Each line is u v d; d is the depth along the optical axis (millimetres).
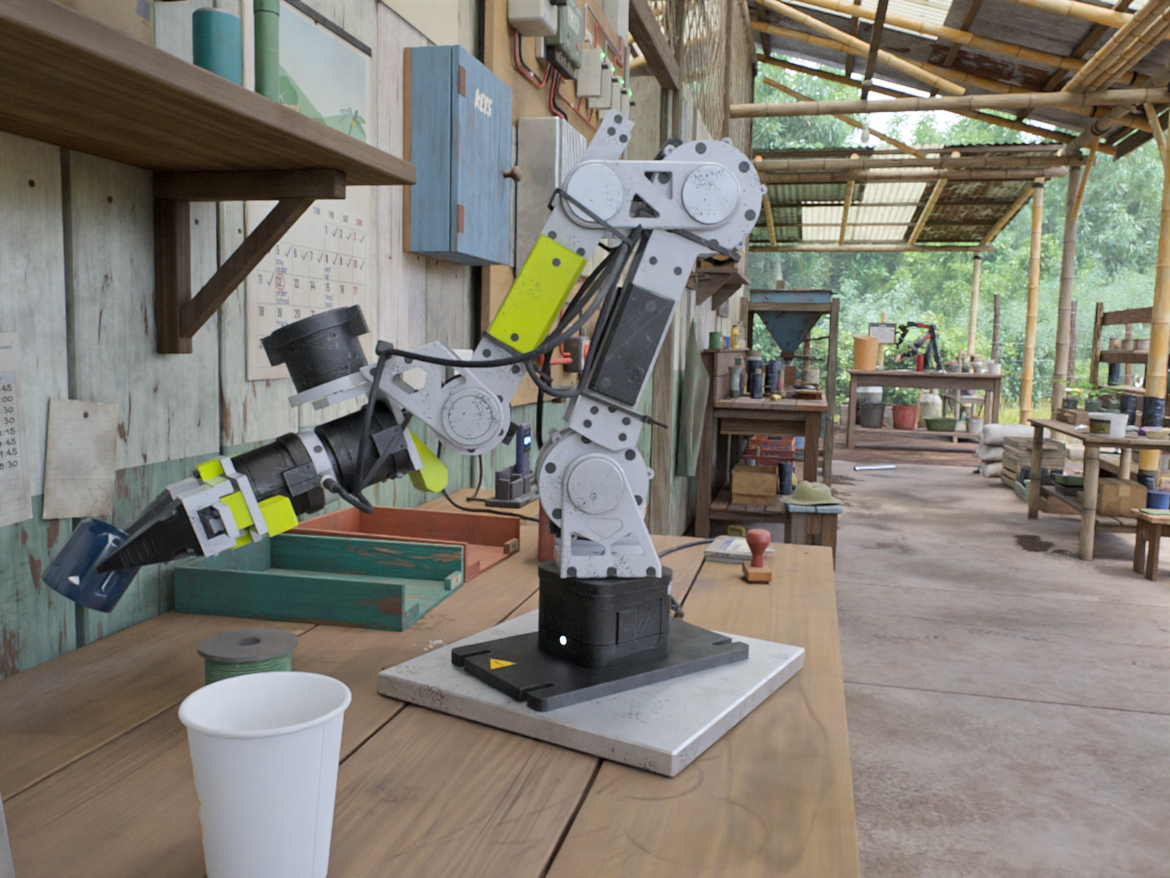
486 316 1719
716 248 702
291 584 897
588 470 701
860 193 10646
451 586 1009
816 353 14348
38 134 733
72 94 606
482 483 1781
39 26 481
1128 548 5063
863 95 6133
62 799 551
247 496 619
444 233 1425
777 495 5379
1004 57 7027
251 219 1048
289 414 1153
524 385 1941
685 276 704
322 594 892
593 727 626
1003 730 2596
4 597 753
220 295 895
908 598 3947
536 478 730
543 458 714
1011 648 3314
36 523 781
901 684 2934
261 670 674
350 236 1272
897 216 11643
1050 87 7160
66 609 818
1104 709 2766
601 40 2463
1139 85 6283
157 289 905
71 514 813
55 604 805
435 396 688
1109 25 5554
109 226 846
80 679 742
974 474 7940
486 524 1229
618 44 2666
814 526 4391
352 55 1254
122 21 566
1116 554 4905
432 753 624
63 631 815
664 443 4284
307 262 1168
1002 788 2252
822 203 11070
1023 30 6389
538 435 760
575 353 2218
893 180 9923
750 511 4912
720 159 698
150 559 612
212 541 611
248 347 1055
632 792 576
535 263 687
